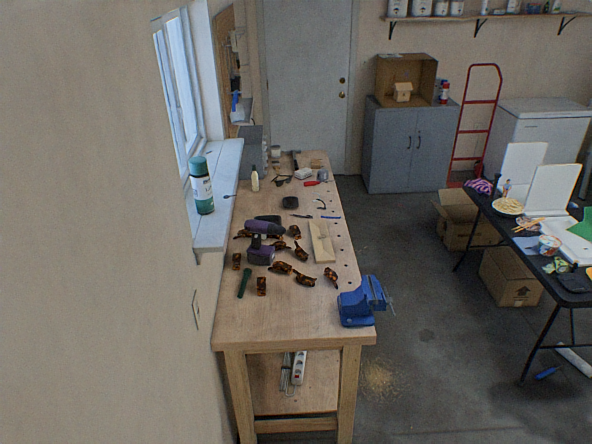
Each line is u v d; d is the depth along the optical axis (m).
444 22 3.776
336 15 3.717
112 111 0.715
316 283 1.744
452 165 4.593
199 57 1.830
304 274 1.797
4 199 0.428
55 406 0.504
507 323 2.668
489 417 2.121
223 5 2.246
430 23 3.778
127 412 0.723
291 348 1.601
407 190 4.212
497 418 2.115
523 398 2.206
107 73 0.699
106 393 0.645
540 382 2.286
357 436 2.060
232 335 1.512
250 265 1.863
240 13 3.258
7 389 0.420
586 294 1.832
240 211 2.276
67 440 0.527
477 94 4.158
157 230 0.939
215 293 1.646
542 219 2.229
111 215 0.694
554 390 2.240
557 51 3.947
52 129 0.524
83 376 0.576
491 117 3.992
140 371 0.795
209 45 1.804
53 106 0.529
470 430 2.066
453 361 2.428
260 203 2.346
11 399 0.425
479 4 3.701
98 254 0.640
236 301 1.665
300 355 2.184
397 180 4.135
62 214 0.540
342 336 1.492
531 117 3.709
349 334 1.499
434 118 3.789
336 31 3.791
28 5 0.481
